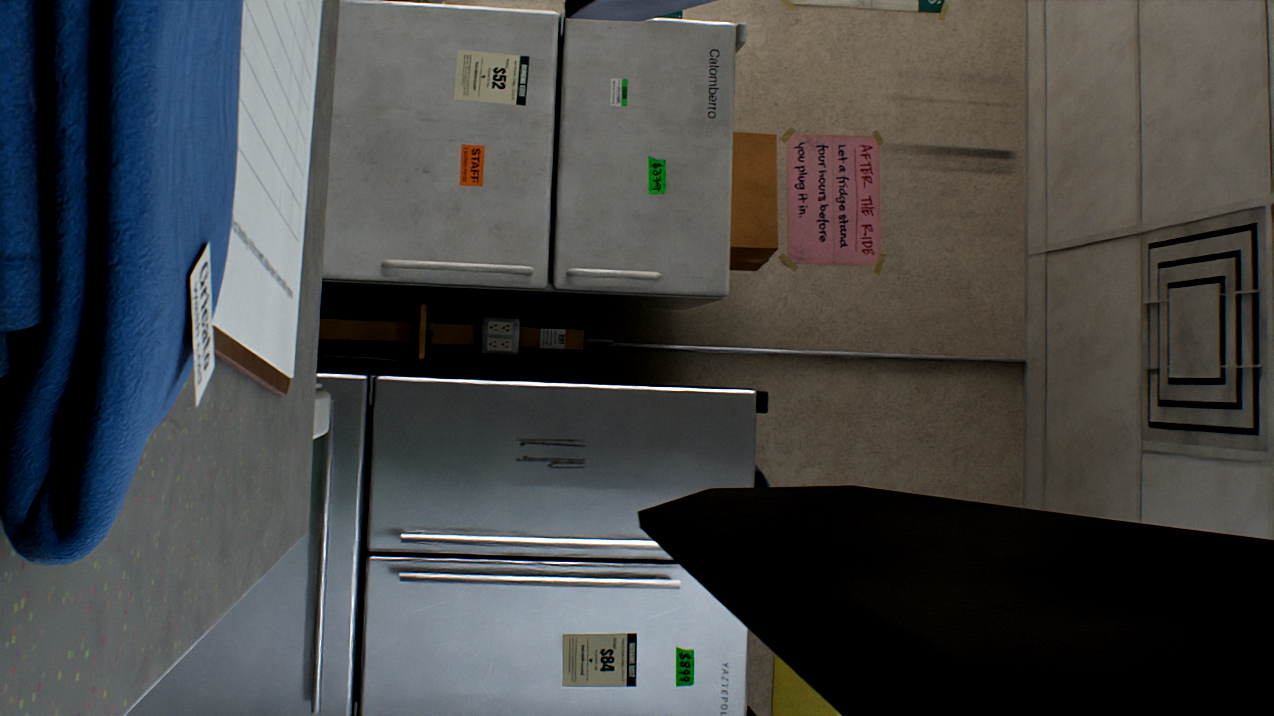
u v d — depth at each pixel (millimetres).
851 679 88
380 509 3225
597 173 3411
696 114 3453
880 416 4229
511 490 3262
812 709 4106
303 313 606
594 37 3447
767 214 3738
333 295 4097
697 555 108
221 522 419
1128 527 100
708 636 3272
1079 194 3954
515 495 3261
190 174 220
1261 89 3021
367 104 3371
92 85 187
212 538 404
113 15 182
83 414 199
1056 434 4028
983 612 85
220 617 424
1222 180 3173
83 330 196
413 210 3355
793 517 107
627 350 4170
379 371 4087
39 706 237
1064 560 94
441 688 3195
